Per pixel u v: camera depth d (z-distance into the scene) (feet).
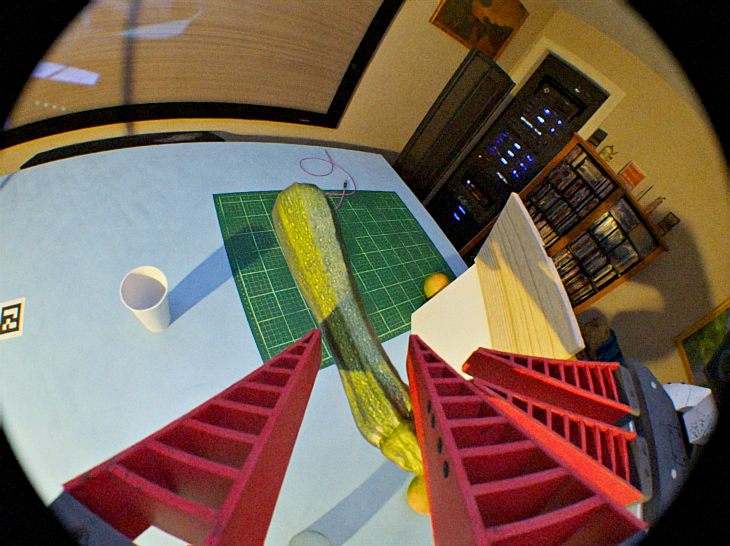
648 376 0.344
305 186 0.485
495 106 3.324
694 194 2.387
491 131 6.303
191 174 1.780
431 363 0.323
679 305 3.028
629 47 2.304
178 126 3.231
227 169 1.985
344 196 2.443
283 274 1.670
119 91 2.135
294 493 0.991
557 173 4.581
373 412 0.342
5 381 0.469
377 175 3.000
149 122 2.860
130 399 0.879
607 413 0.325
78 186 1.211
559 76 4.262
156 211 1.468
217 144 2.112
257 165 2.177
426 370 0.304
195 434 0.178
